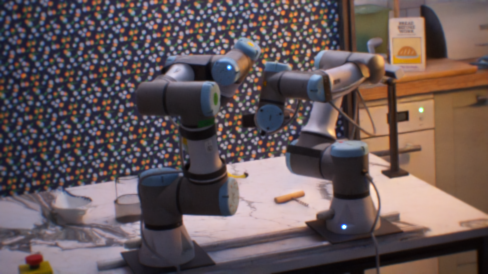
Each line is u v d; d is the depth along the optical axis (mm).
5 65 3265
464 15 4163
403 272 3964
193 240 2770
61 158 3371
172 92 2464
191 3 3394
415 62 3862
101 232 2964
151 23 3370
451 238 2788
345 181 2727
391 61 3885
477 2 4254
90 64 3339
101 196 3286
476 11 4186
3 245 2913
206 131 2485
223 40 3448
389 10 4109
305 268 2694
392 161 3279
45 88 3314
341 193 2740
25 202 3278
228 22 3441
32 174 3355
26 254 2833
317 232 2777
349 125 3591
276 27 3491
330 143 2816
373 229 2687
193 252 2650
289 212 3022
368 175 2707
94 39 3328
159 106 2475
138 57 3379
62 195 3158
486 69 3923
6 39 3251
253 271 2644
